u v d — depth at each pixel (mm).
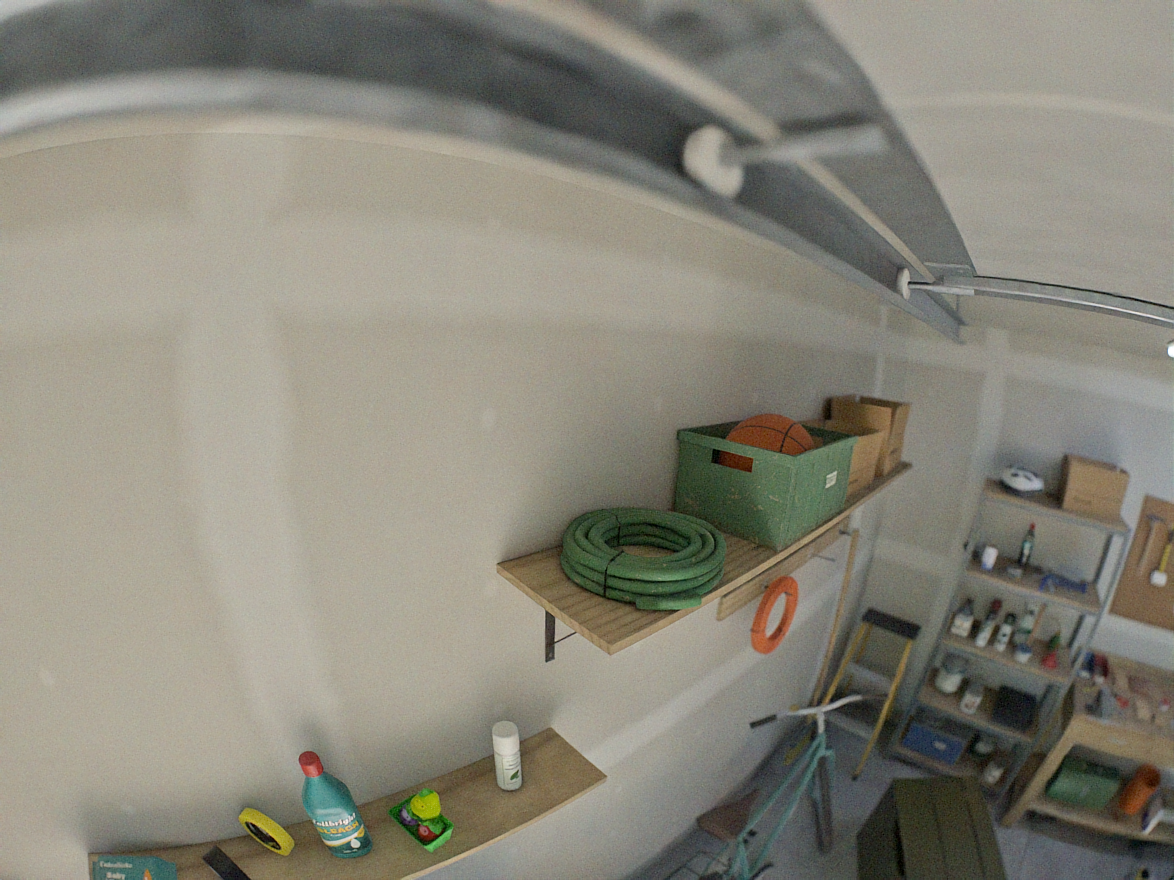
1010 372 1933
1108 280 288
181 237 414
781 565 1607
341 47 128
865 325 1840
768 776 2230
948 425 2254
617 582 714
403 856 603
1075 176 151
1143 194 120
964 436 2183
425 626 755
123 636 415
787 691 2137
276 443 556
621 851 1438
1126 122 81
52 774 271
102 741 365
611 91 215
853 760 2246
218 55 98
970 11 81
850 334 1726
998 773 1623
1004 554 2008
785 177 322
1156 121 63
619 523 906
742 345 1207
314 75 126
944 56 114
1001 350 1959
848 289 1655
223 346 485
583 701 1067
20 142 180
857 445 1227
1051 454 1779
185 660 483
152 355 421
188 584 487
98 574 390
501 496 813
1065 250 270
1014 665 1647
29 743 252
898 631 2204
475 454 766
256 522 550
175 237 409
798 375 1454
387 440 664
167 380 441
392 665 722
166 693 458
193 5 81
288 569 588
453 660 804
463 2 133
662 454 1071
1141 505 1329
